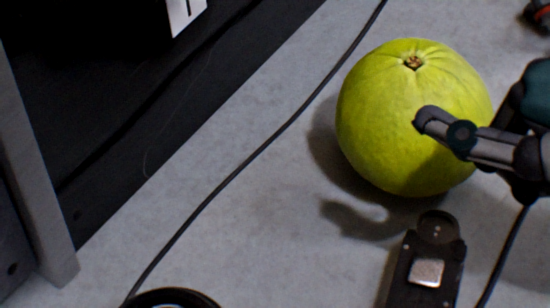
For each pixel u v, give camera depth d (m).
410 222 0.688
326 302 0.653
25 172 0.601
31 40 0.580
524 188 0.554
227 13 0.729
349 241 0.683
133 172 0.714
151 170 0.731
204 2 0.699
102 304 0.668
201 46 0.719
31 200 0.615
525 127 0.539
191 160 0.742
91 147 0.664
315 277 0.667
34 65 0.590
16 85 0.566
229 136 0.754
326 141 0.742
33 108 0.604
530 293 0.644
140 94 0.684
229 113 0.769
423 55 0.668
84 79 0.631
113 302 0.669
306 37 0.814
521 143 0.522
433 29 0.807
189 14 0.690
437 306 0.619
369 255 0.674
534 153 0.517
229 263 0.680
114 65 0.649
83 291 0.676
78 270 0.684
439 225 0.660
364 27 0.811
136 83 0.675
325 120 0.755
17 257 0.647
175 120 0.730
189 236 0.698
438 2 0.826
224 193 0.719
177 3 0.674
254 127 0.757
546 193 0.548
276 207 0.707
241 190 0.719
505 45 0.788
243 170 0.731
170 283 0.674
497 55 0.782
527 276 0.652
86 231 0.696
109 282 0.679
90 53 0.626
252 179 0.725
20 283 0.685
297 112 0.758
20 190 0.606
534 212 0.684
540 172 0.518
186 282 0.673
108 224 0.711
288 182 0.720
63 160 0.646
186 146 0.751
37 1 0.571
